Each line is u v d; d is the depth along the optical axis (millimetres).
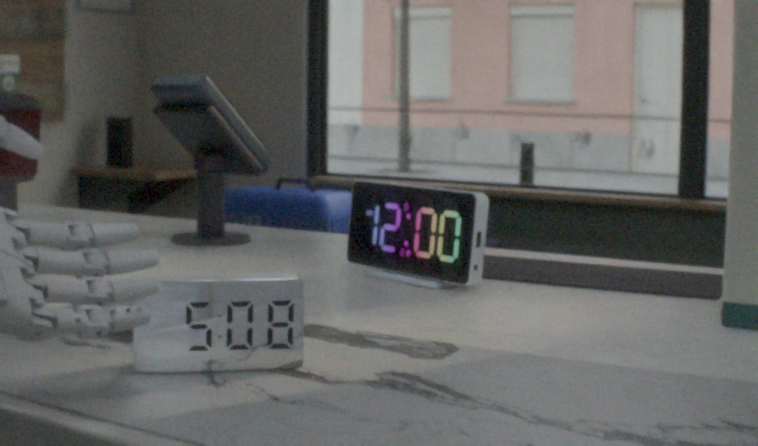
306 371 703
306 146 4030
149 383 664
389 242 1067
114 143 4036
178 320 686
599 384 677
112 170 3932
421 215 1035
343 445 556
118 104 4257
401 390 662
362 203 1098
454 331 837
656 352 770
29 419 597
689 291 997
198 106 1228
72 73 4024
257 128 4105
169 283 682
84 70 4078
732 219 843
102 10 4116
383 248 1073
